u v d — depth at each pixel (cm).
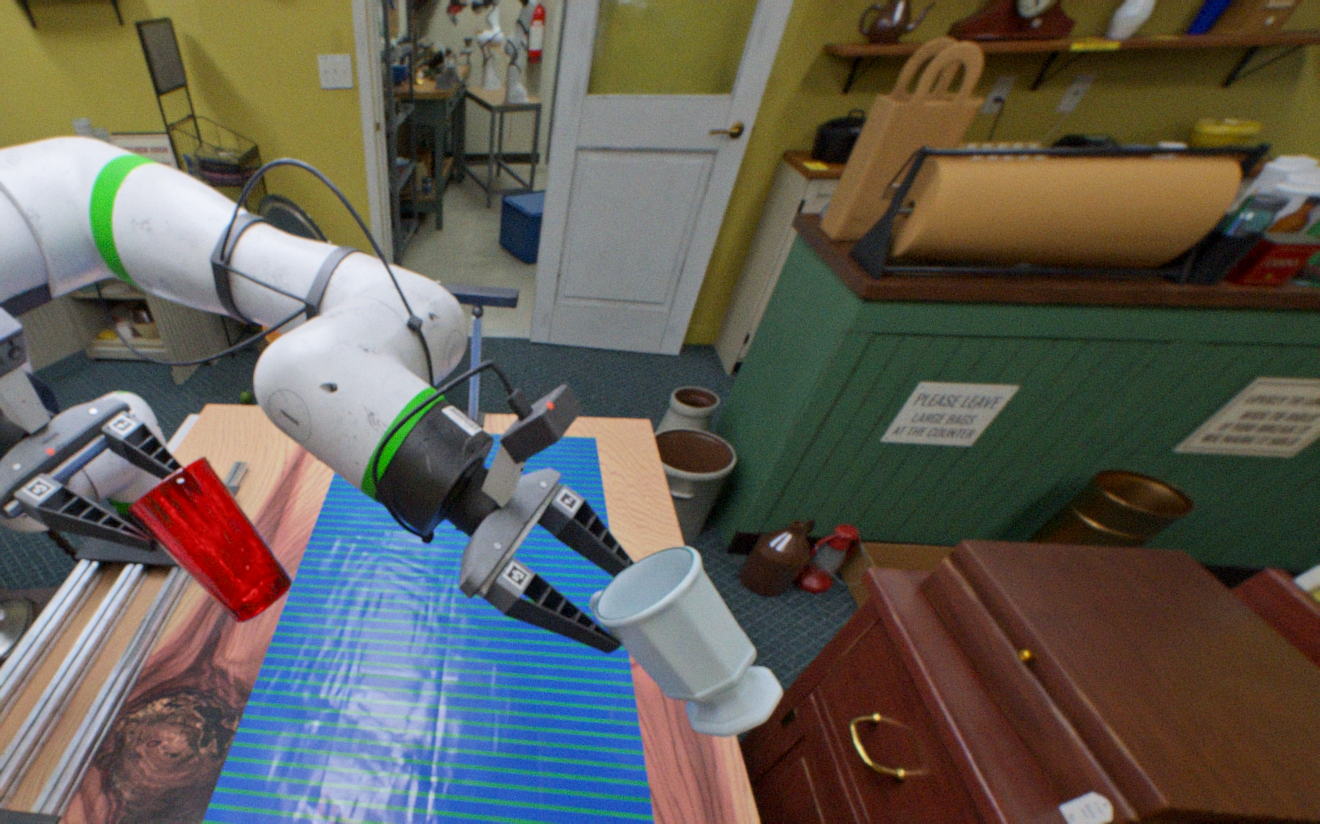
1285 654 60.2
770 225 268.4
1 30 268.2
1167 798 50.4
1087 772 56.7
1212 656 60.3
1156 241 128.6
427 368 49.3
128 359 339.9
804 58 238.1
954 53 131.8
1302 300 130.4
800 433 173.5
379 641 94.5
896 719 77.6
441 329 49.7
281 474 127.3
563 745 80.9
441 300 49.9
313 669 91.1
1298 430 153.0
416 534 47.7
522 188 522.6
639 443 131.2
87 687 90.2
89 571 103.6
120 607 98.7
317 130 280.1
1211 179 121.5
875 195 152.3
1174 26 217.8
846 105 247.0
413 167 443.3
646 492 119.0
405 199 480.8
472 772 78.6
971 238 132.7
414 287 48.8
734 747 80.0
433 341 49.0
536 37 555.7
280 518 116.9
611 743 80.9
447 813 74.9
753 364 205.7
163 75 249.6
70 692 88.2
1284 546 179.7
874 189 151.4
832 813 89.4
